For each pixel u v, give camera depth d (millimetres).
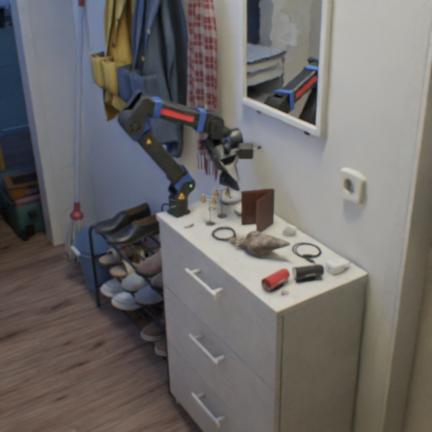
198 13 2002
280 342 1633
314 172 1815
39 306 2977
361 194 1656
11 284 3144
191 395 2097
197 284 1837
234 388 1901
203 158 2345
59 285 3129
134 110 1807
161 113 1856
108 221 2730
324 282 1680
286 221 1997
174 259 2029
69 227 3281
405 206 1541
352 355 1828
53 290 3091
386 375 1768
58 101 3184
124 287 2579
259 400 1784
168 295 2148
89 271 3001
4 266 3293
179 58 2279
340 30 1583
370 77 1538
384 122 1538
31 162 4513
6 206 3630
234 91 2056
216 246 1855
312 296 1626
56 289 3098
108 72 2382
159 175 2710
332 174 1751
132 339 2750
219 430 2079
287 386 1715
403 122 1478
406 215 1547
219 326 1878
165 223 2000
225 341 1870
